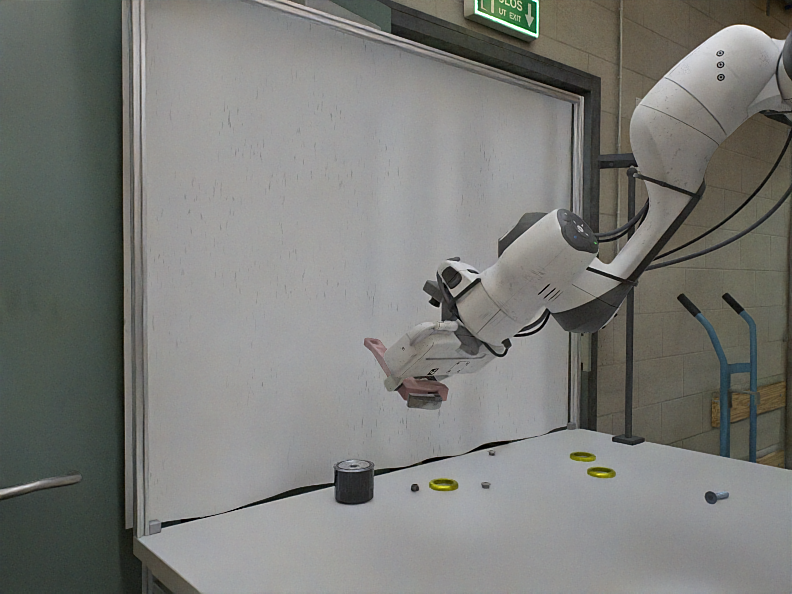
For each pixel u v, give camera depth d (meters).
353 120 1.368
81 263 1.076
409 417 1.487
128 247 1.091
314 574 0.935
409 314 1.479
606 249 2.622
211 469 1.168
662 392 2.947
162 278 1.121
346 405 1.374
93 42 1.085
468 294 0.834
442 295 0.883
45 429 1.035
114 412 1.129
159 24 1.105
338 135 1.345
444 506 1.220
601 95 2.571
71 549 1.073
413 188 1.481
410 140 1.470
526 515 1.174
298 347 1.316
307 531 1.096
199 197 1.147
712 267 3.241
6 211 0.982
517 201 1.719
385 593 0.879
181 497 1.148
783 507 1.221
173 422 1.138
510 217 1.708
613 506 1.223
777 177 3.752
